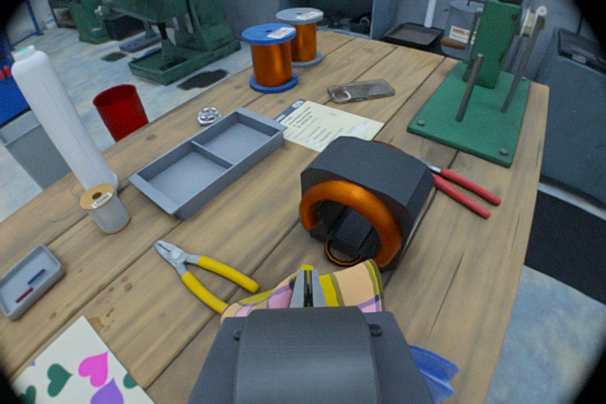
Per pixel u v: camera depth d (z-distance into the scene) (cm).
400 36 195.8
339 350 7.6
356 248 37.2
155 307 35.6
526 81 70.1
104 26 385.1
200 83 270.6
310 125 61.0
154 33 366.7
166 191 49.1
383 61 81.8
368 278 23.3
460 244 39.9
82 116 244.7
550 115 139.8
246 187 49.3
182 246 41.7
